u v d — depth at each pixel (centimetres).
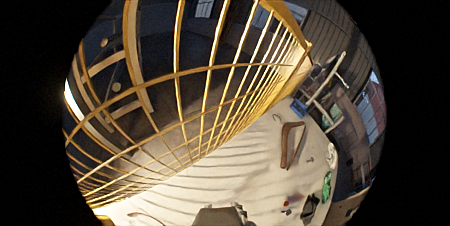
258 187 27.7
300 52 35.6
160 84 155.3
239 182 28.0
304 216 17.4
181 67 205.3
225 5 6.1
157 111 121.6
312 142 48.1
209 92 170.4
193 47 322.5
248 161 33.3
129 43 42.1
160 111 123.0
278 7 7.5
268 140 41.1
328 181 27.9
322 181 31.1
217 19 448.7
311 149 44.2
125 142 81.4
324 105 115.8
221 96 171.2
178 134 111.3
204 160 30.1
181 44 333.2
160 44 312.4
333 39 118.8
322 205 20.5
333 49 143.6
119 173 57.1
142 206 14.3
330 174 30.7
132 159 74.6
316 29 152.8
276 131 45.6
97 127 30.6
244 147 36.5
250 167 32.0
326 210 17.0
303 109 69.0
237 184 27.4
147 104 104.5
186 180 24.7
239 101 174.8
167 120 118.1
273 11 8.9
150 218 12.7
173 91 152.0
